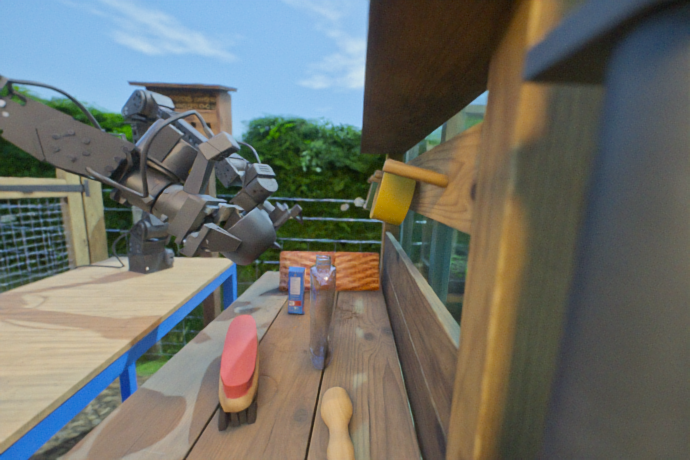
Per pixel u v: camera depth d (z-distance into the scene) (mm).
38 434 366
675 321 67
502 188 165
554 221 159
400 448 326
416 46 221
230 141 380
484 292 182
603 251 79
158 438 326
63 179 1328
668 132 65
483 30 196
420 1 168
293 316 644
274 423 353
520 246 162
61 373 437
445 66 254
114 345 516
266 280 880
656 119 67
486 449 185
